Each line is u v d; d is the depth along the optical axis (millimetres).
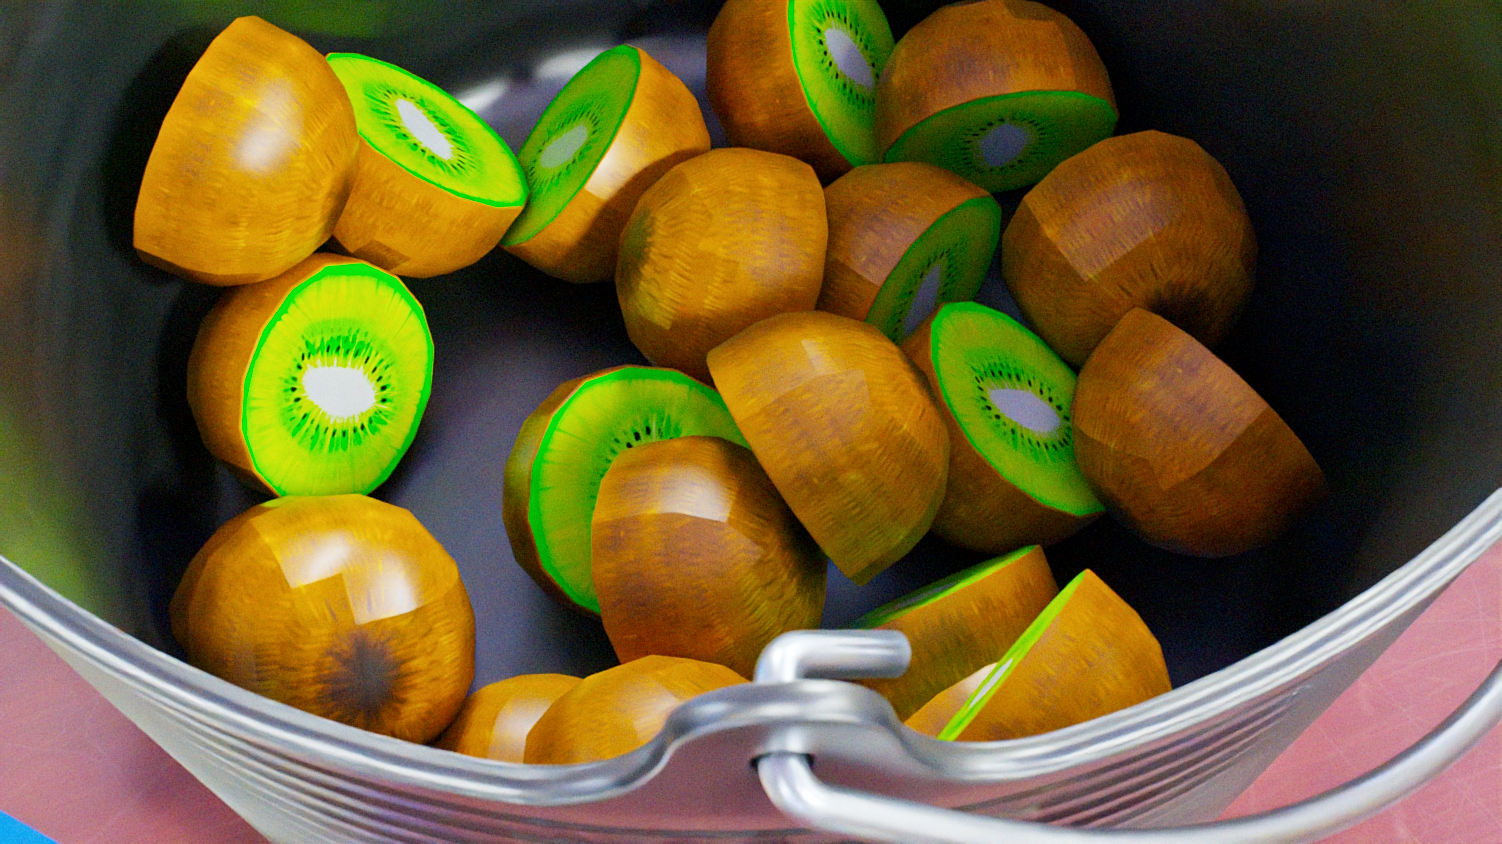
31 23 548
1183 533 571
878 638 355
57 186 563
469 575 618
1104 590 500
